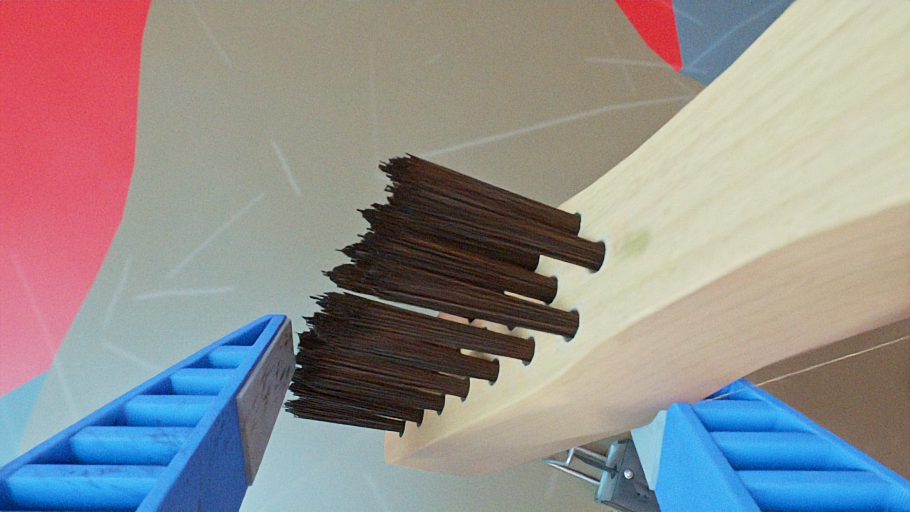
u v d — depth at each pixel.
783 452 0.098
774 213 0.068
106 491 0.088
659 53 0.531
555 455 0.419
